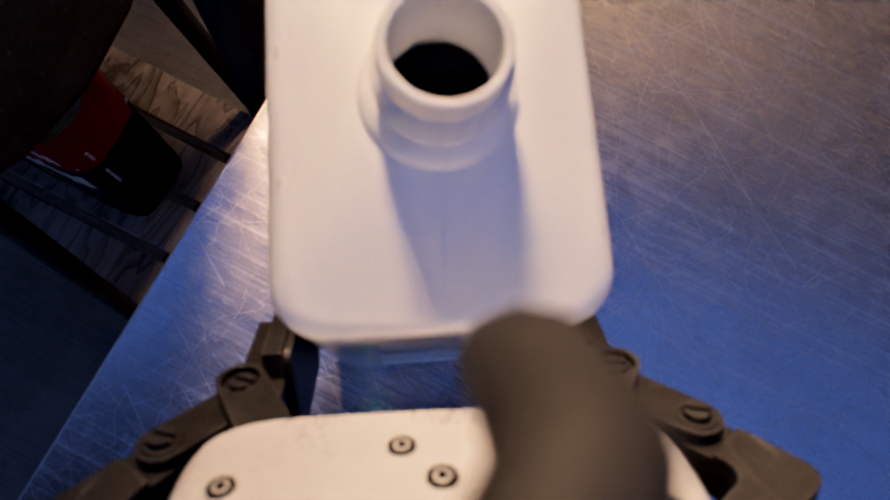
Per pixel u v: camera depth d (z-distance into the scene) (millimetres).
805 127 346
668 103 344
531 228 133
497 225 132
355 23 137
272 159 138
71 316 1149
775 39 357
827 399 315
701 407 153
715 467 146
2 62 472
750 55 354
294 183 134
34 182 972
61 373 1127
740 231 331
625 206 330
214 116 1013
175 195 1209
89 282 774
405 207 130
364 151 130
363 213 130
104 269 951
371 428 133
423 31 128
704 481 149
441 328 135
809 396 315
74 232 959
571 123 140
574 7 149
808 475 139
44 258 672
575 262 135
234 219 315
